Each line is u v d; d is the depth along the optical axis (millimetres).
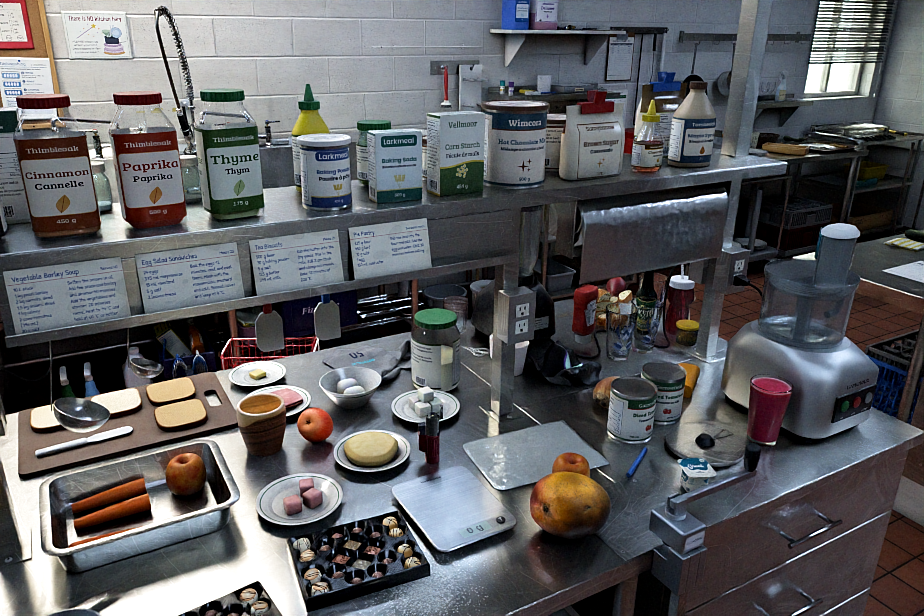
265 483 1481
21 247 1047
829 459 1589
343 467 1538
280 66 3946
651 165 1624
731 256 1896
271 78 3943
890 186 6174
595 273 1622
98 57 3512
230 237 1170
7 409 3531
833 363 1613
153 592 1196
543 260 4541
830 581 1753
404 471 1526
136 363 1447
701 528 1253
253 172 1190
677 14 5176
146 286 1116
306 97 1350
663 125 1779
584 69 4934
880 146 6682
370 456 1518
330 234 1248
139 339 3868
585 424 1714
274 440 1560
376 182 1309
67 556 1205
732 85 1815
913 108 6374
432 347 1795
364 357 1996
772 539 1548
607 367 2001
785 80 5780
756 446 1337
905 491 2827
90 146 3620
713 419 1744
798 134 6245
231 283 1177
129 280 1110
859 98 6498
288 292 1214
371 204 1319
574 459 1460
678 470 1543
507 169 1441
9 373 3642
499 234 1425
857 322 4708
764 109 5936
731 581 1520
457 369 1856
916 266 3011
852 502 1676
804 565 1660
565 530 1282
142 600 1179
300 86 4033
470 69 4509
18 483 1470
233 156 1161
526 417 1742
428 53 4343
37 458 1532
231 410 1731
